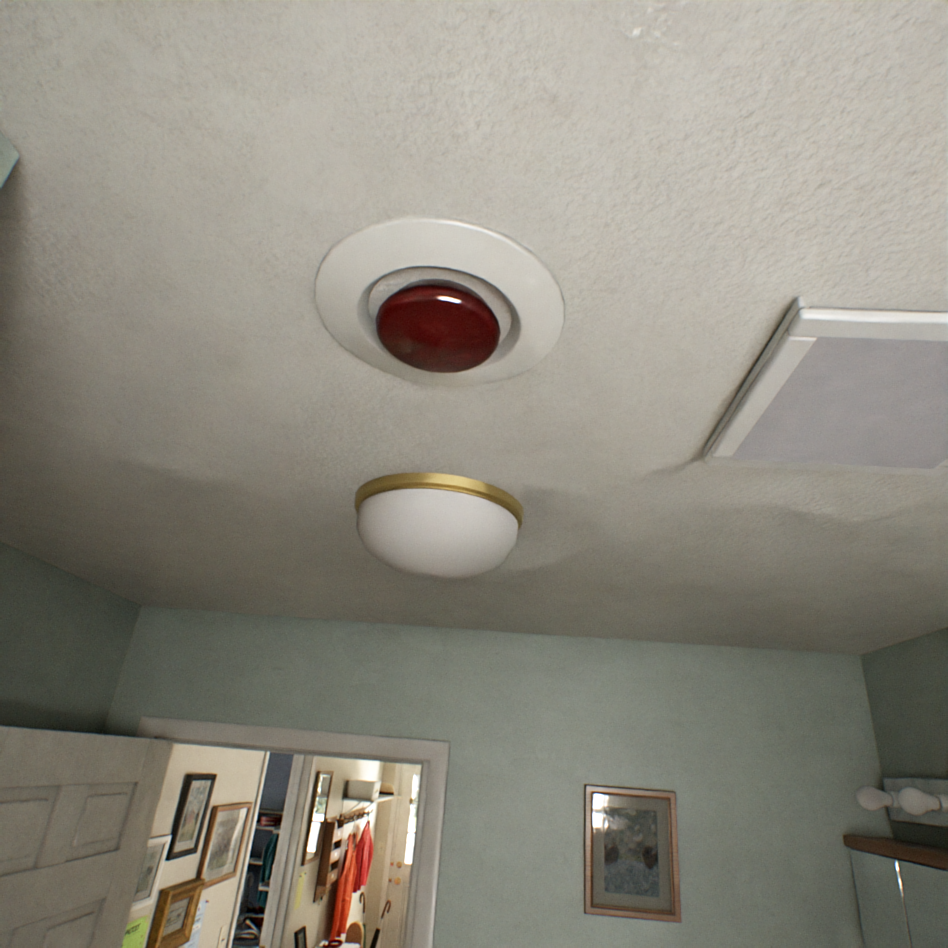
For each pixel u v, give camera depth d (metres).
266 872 5.141
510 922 1.706
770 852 1.754
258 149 0.473
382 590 1.677
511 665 2.003
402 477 0.984
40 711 1.691
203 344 0.710
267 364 0.737
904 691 1.744
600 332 0.639
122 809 1.714
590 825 1.775
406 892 6.115
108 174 0.505
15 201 0.538
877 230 0.497
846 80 0.395
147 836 1.919
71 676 1.805
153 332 0.696
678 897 1.697
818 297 0.569
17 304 0.669
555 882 1.742
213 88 0.432
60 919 1.492
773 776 1.837
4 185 0.523
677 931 1.683
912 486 0.895
